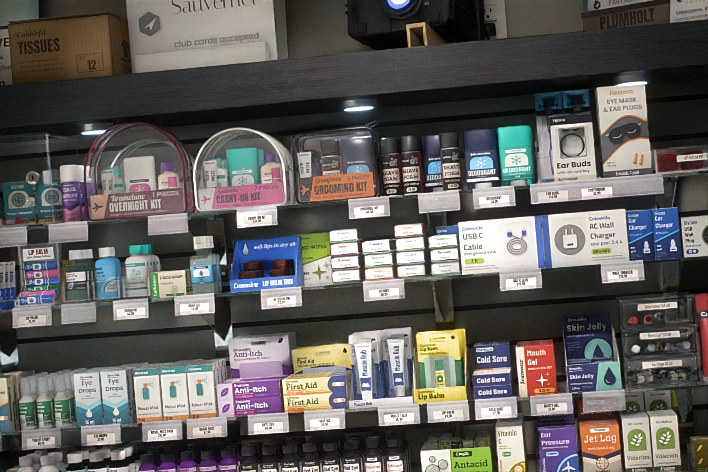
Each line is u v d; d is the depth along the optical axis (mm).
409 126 3220
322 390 2960
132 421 3292
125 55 3140
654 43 2858
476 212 3206
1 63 3280
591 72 2871
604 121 2896
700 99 3153
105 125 3055
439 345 2988
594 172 2899
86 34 3049
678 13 2902
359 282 3235
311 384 2962
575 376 2908
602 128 2896
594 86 3126
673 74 2999
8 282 3099
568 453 2908
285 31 3246
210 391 2984
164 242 3281
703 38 2848
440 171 2974
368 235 3232
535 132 3191
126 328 3291
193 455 3004
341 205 3234
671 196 2994
